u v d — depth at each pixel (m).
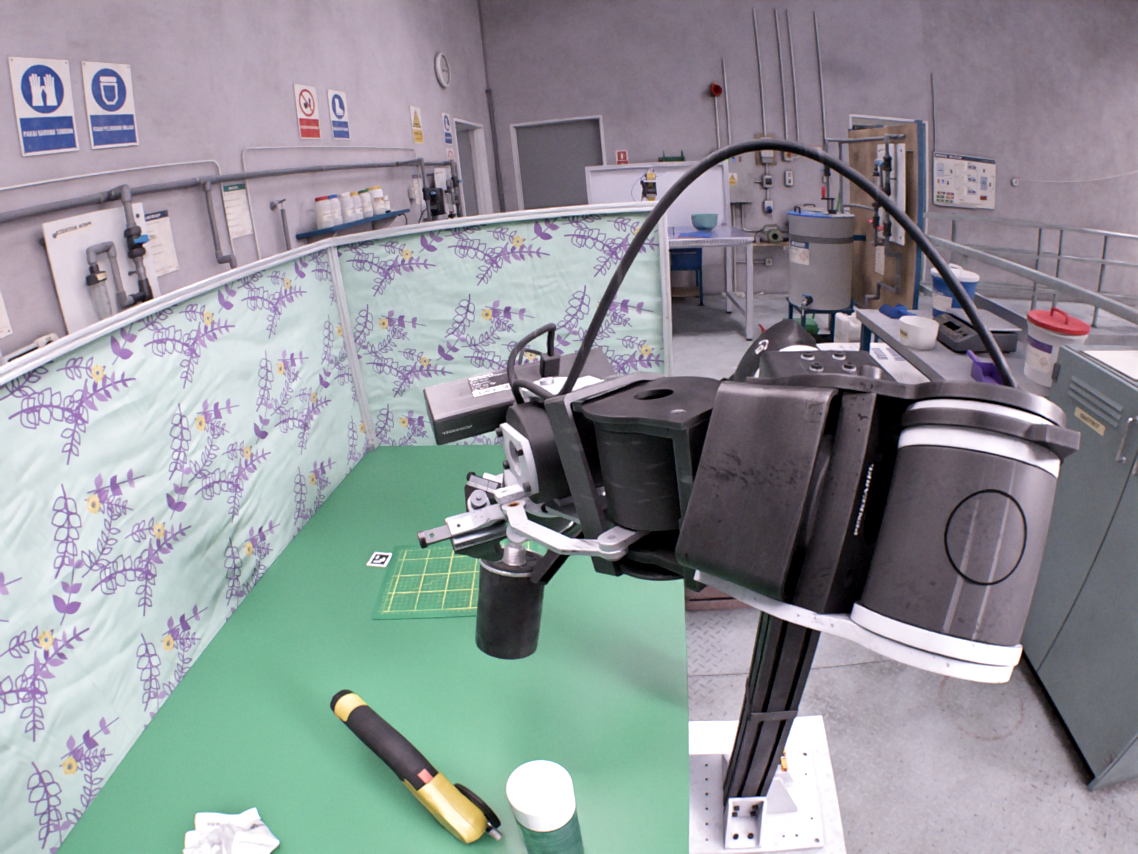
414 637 0.877
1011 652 0.115
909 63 4.517
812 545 0.165
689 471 0.206
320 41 2.285
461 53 4.495
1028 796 0.914
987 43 4.178
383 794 0.602
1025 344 1.679
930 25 4.263
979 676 0.115
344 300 1.388
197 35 1.472
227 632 0.887
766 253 5.737
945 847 0.884
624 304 1.301
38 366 0.537
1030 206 4.853
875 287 3.301
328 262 1.335
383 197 2.921
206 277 1.728
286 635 0.884
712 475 0.195
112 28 1.105
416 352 1.430
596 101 5.307
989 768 1.030
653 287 1.274
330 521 1.224
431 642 0.865
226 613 0.919
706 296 5.982
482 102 5.210
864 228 3.361
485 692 0.763
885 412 0.168
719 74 4.990
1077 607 1.045
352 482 1.386
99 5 1.032
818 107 4.955
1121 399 0.919
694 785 0.807
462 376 1.440
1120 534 0.909
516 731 0.694
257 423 1.064
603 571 0.258
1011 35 4.054
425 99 3.724
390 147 3.173
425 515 1.221
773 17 4.609
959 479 0.130
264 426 1.087
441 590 0.982
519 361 0.596
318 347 1.301
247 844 0.481
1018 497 0.120
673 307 5.633
